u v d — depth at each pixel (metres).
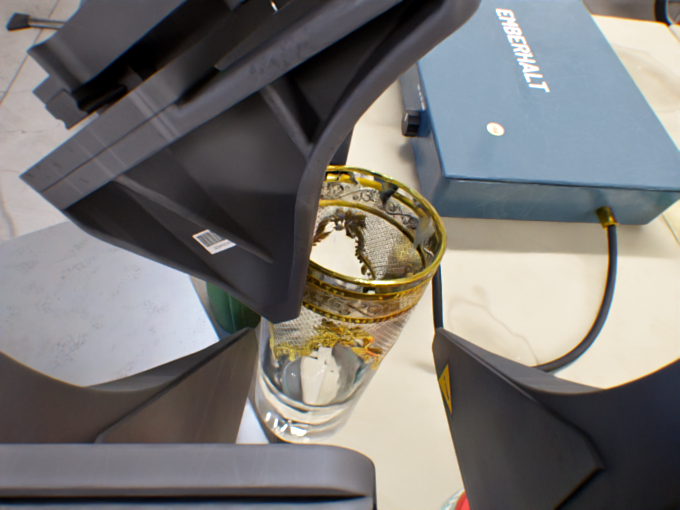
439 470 0.354
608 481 0.059
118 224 0.108
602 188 0.460
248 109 0.089
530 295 0.462
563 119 0.498
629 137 0.498
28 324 0.435
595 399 0.061
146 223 0.115
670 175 0.471
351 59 0.078
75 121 0.098
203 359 0.104
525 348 0.426
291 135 0.080
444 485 0.348
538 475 0.077
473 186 0.443
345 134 0.075
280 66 0.064
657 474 0.050
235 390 0.128
